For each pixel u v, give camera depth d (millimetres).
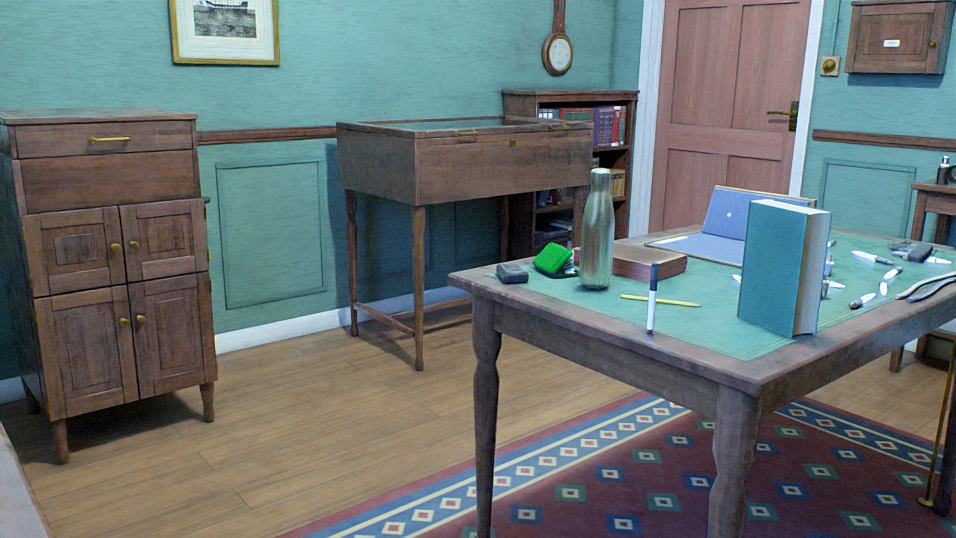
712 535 1340
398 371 3144
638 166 4487
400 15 3549
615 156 4473
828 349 1321
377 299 3798
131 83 2869
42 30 2651
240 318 3349
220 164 3143
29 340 2361
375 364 3214
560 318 1495
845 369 1520
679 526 2099
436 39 3704
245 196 3248
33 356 2348
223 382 3011
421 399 2883
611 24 4464
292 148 3340
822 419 2756
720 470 1308
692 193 4354
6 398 2801
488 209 4147
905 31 3195
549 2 4121
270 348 3377
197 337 2550
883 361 3328
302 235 3459
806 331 1387
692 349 1308
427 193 2954
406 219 3811
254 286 3360
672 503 2210
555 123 3373
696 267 1847
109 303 2347
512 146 3184
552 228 4235
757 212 1408
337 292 3640
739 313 1475
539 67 4172
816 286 1367
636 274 1729
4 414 2713
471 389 2979
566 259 1727
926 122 3277
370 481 2311
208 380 2601
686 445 2552
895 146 3381
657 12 4280
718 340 1351
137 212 2340
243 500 2201
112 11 2778
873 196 3495
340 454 2468
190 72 2998
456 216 4005
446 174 2994
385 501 2201
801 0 3690
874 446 2563
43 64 2674
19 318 2455
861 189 3531
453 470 2377
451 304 3528
